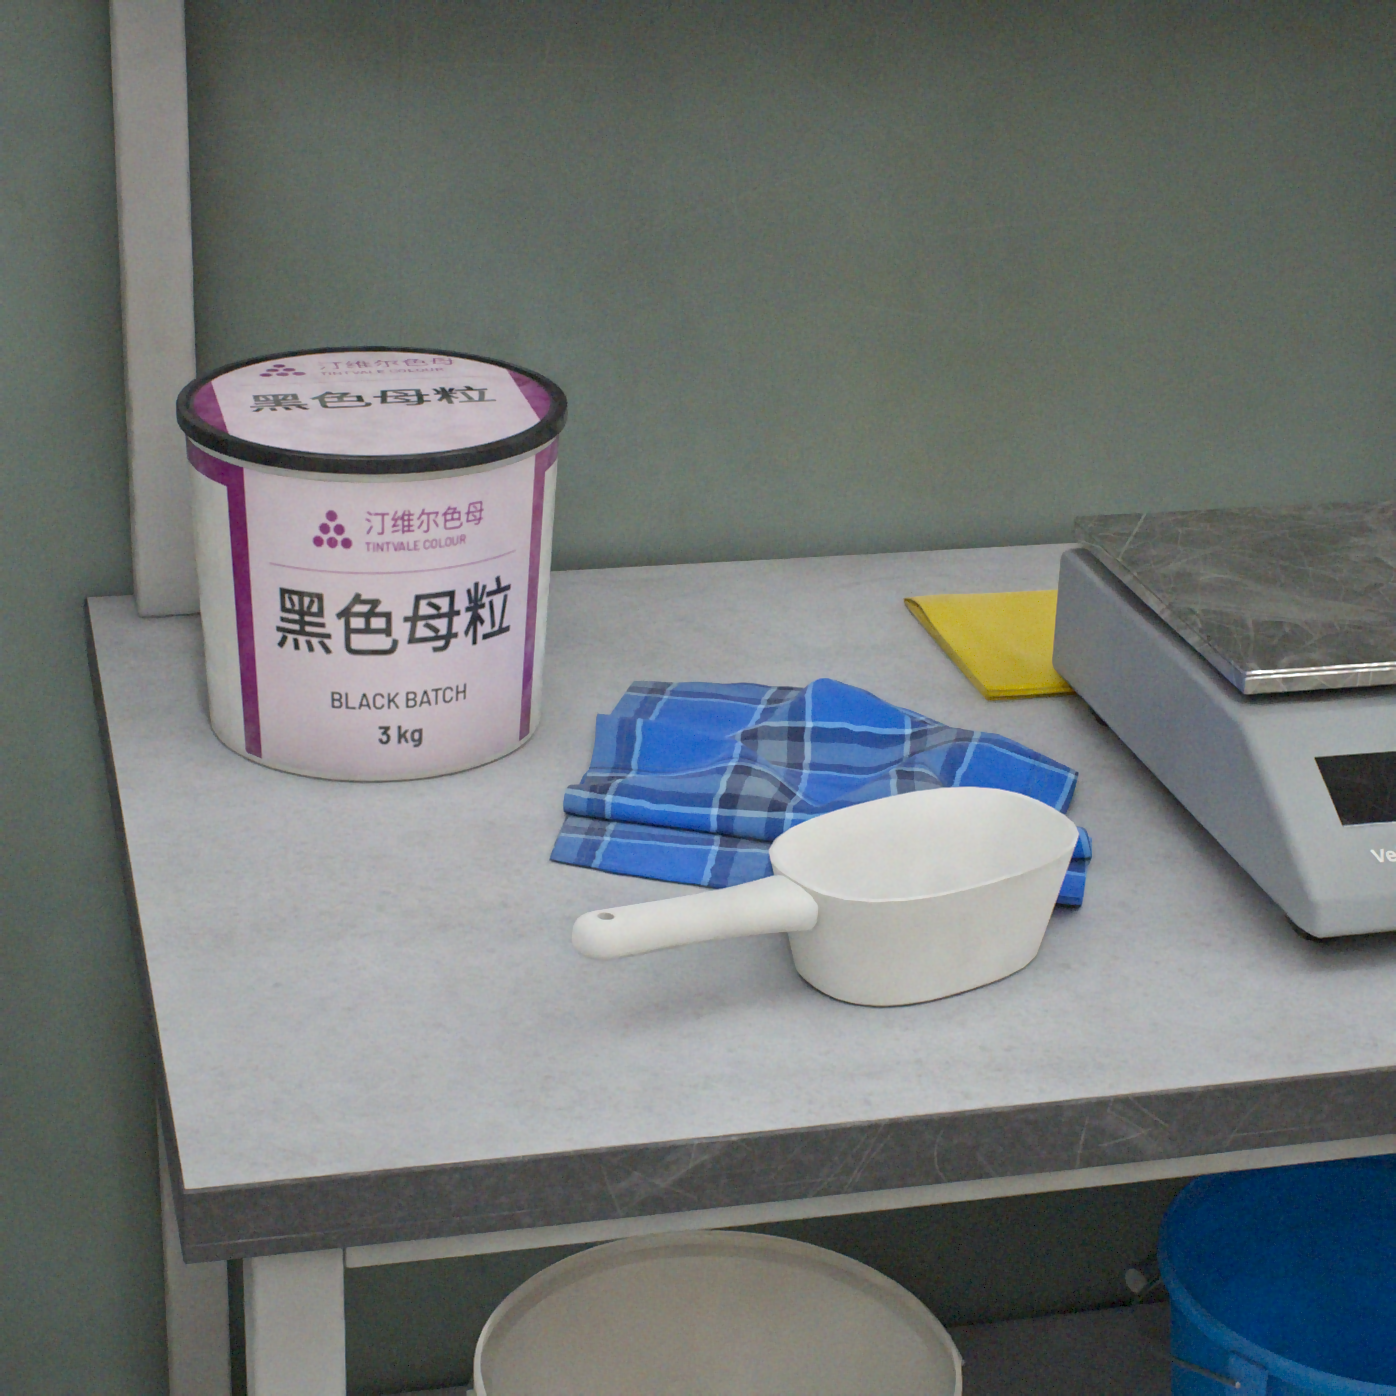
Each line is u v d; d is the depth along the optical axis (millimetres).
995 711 1705
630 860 1501
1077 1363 2161
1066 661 1687
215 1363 2011
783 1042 1336
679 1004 1366
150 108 1684
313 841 1515
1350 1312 1972
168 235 1714
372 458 1503
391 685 1561
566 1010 1357
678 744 1584
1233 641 1500
